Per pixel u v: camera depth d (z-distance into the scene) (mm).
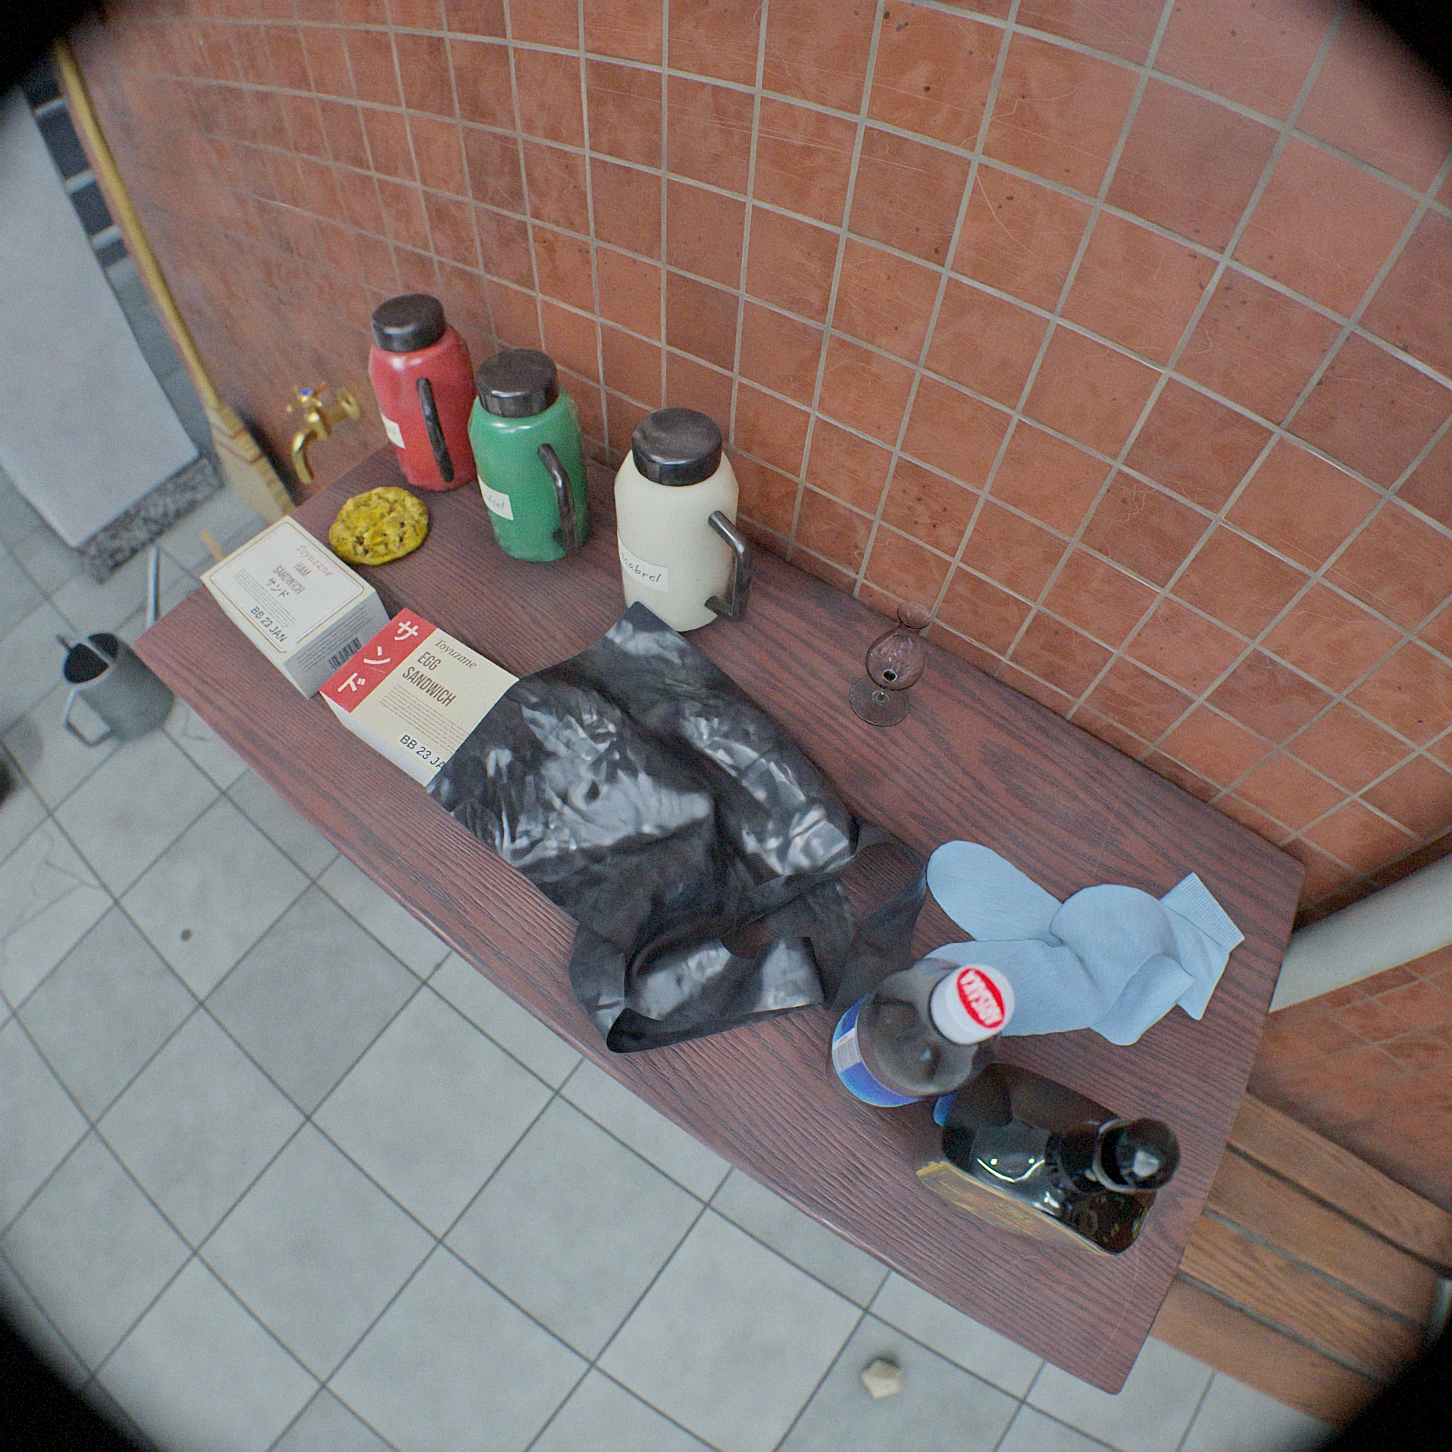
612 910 495
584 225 581
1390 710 457
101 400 1453
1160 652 555
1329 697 484
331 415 1017
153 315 2345
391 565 713
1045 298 423
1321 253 312
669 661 667
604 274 610
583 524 714
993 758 639
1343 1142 870
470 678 585
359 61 562
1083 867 590
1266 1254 739
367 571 707
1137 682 589
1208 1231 758
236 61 637
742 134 451
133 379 1495
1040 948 546
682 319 600
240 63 636
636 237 563
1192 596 505
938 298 465
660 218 537
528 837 564
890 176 421
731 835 578
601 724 581
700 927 541
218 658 645
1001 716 662
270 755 598
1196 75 289
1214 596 493
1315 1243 742
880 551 662
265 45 600
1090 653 600
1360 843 547
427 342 639
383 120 604
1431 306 293
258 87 652
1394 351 320
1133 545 507
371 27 527
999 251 419
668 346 631
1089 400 454
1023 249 409
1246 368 379
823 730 644
